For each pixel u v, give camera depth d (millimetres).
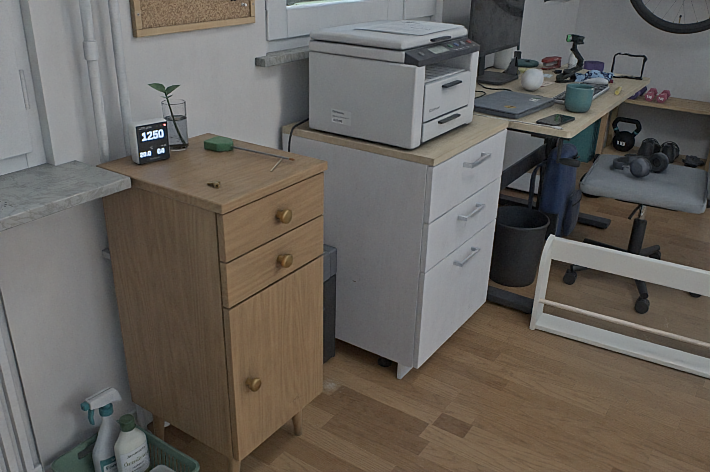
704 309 2512
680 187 2386
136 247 1455
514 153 3884
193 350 1463
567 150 2936
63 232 1472
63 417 1601
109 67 1463
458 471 1712
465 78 1934
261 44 1853
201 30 1658
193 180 1355
